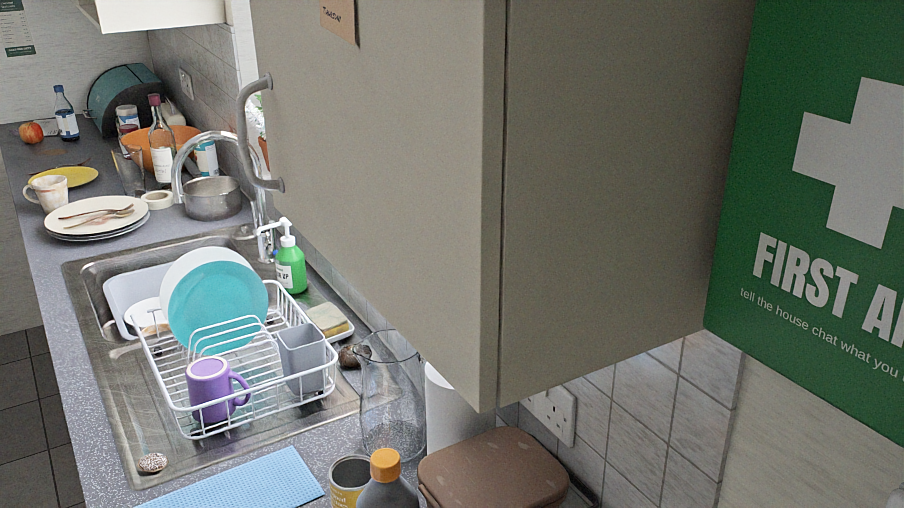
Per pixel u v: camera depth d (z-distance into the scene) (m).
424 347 0.689
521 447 1.103
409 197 0.643
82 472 1.319
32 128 2.824
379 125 0.661
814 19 0.524
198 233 2.152
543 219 0.578
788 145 0.564
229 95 2.302
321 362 1.456
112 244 2.102
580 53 0.536
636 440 0.974
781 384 0.764
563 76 0.536
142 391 1.524
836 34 0.513
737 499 0.856
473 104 0.521
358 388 1.521
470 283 0.585
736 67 0.622
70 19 3.064
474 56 0.506
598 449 1.052
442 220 0.600
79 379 1.555
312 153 0.827
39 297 1.848
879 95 0.498
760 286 0.615
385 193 0.684
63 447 2.739
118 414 1.452
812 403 0.738
